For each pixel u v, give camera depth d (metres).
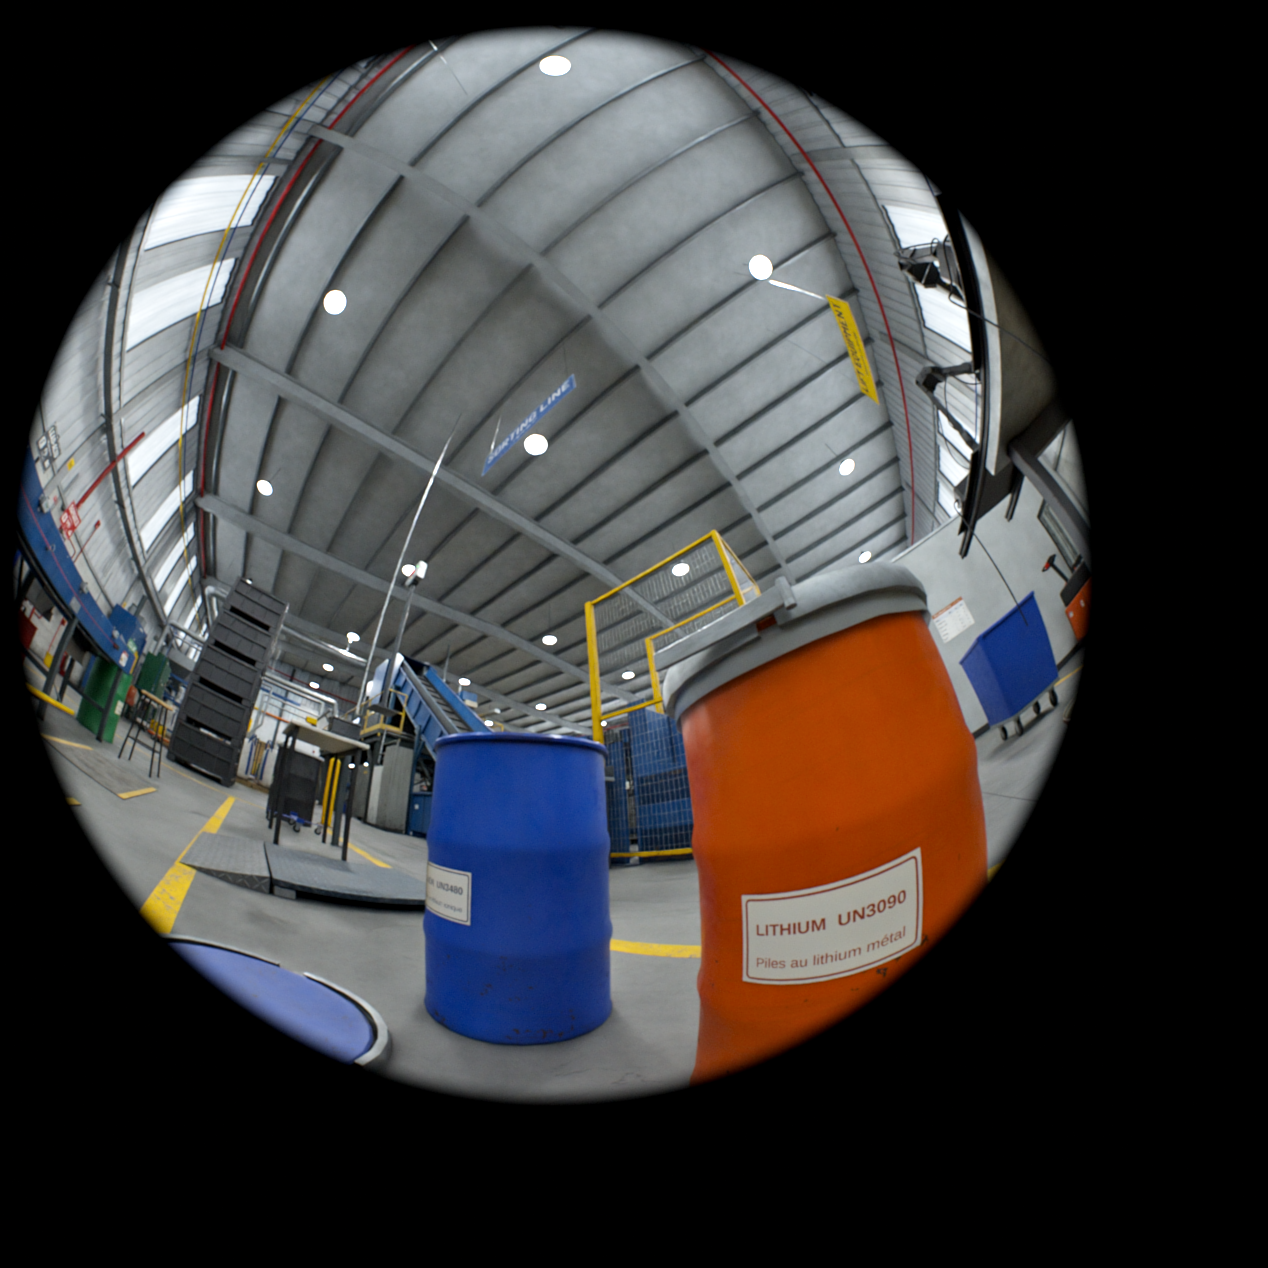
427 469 8.069
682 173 3.419
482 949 0.331
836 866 0.147
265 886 0.583
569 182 3.748
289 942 0.343
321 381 6.346
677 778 2.819
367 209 3.640
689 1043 0.150
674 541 11.397
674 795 2.742
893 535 10.209
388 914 0.804
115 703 1.287
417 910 0.934
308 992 0.179
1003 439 0.297
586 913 0.411
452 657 17.429
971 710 2.016
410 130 2.472
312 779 2.952
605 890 0.479
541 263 4.555
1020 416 0.236
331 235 3.855
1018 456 0.272
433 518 10.133
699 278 5.197
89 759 0.485
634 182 3.696
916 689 0.190
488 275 5.176
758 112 1.743
